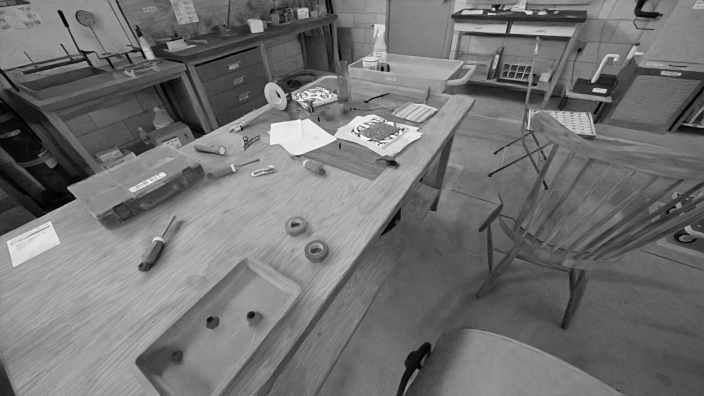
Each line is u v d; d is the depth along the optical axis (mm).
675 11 2052
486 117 2954
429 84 1587
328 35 4286
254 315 564
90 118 2267
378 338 1290
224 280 636
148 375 496
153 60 2040
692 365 1138
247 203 878
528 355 582
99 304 634
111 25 2161
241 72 2565
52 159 2022
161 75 2002
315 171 964
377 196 868
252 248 735
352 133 1160
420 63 1929
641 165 659
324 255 686
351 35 4278
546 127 766
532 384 534
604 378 1121
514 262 1562
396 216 1476
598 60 2892
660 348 1192
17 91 1779
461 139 2633
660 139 2439
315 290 630
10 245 793
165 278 678
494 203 1940
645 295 1374
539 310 1347
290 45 3761
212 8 2747
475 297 1416
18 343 575
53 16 1898
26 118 1964
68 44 2002
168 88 2614
